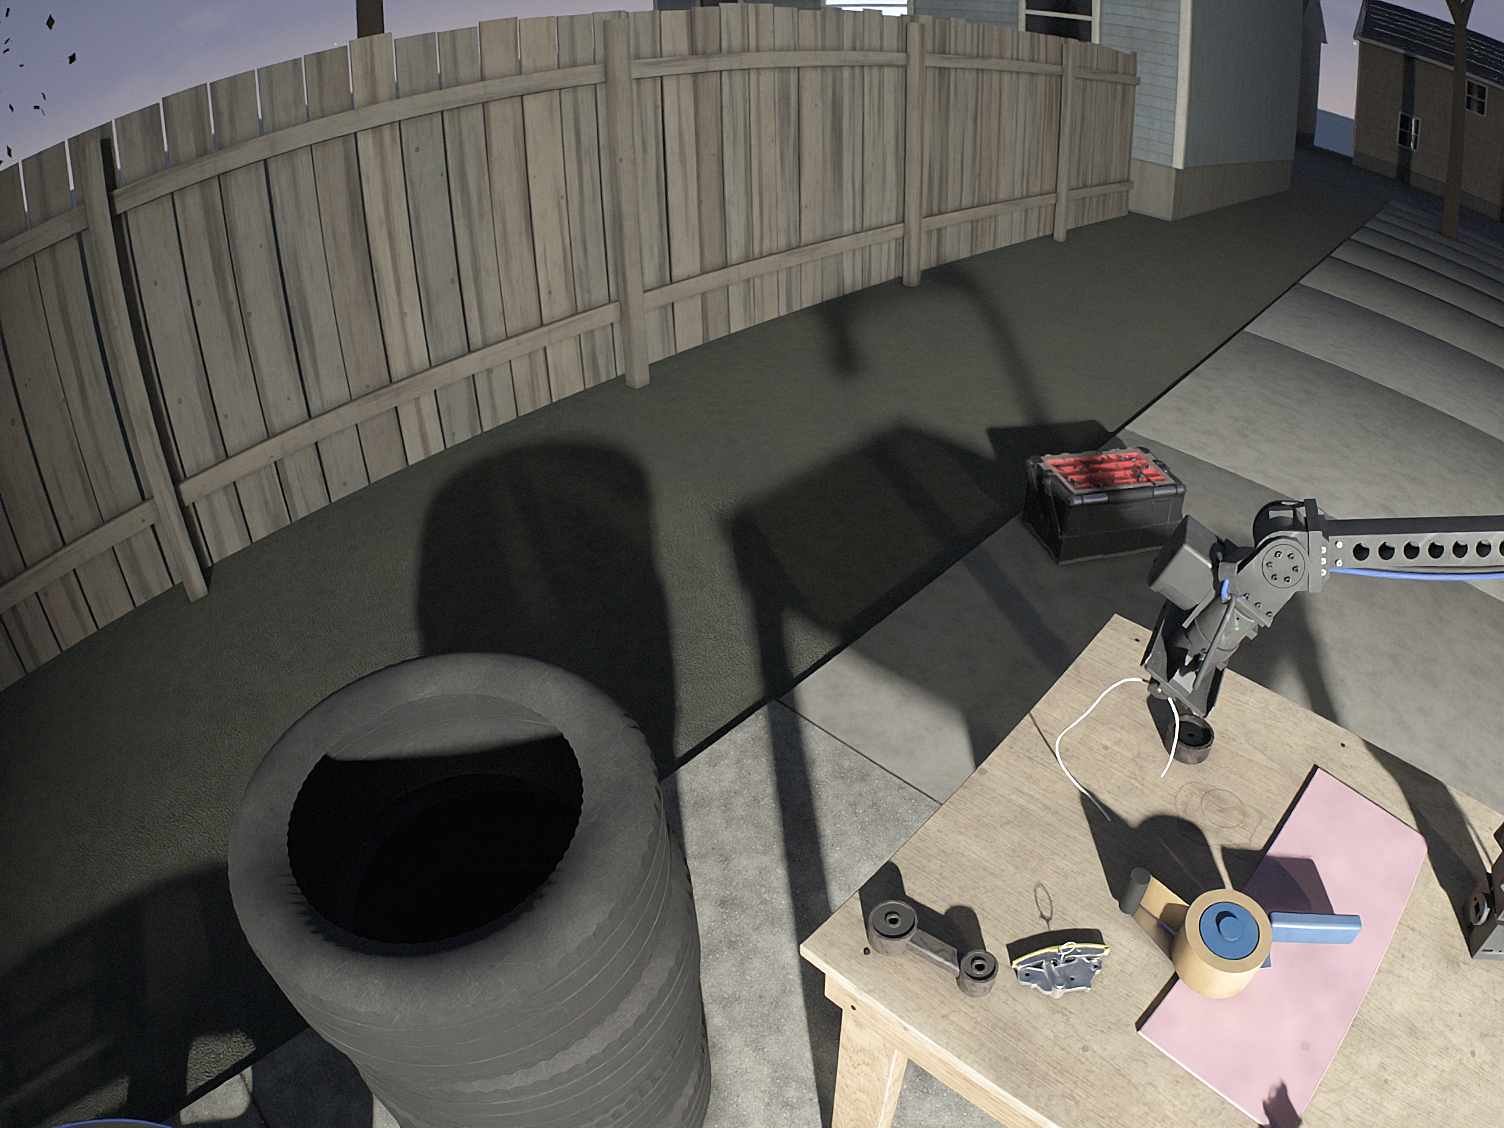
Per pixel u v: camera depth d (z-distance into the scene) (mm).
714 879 1902
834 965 848
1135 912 863
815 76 4478
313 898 1112
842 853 1958
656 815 1044
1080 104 6848
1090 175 7443
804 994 1656
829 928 886
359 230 2993
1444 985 705
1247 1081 675
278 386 2986
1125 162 7971
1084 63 6661
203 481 2817
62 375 2223
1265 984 764
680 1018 1132
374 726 1301
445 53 2920
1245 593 708
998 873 935
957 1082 807
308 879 1142
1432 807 928
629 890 954
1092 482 2935
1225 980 738
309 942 838
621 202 3775
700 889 1879
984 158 6025
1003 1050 753
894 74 4947
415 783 1314
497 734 1394
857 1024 990
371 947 855
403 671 1235
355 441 3351
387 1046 825
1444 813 915
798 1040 1568
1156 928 842
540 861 1462
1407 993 713
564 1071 946
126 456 2551
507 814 1507
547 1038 899
